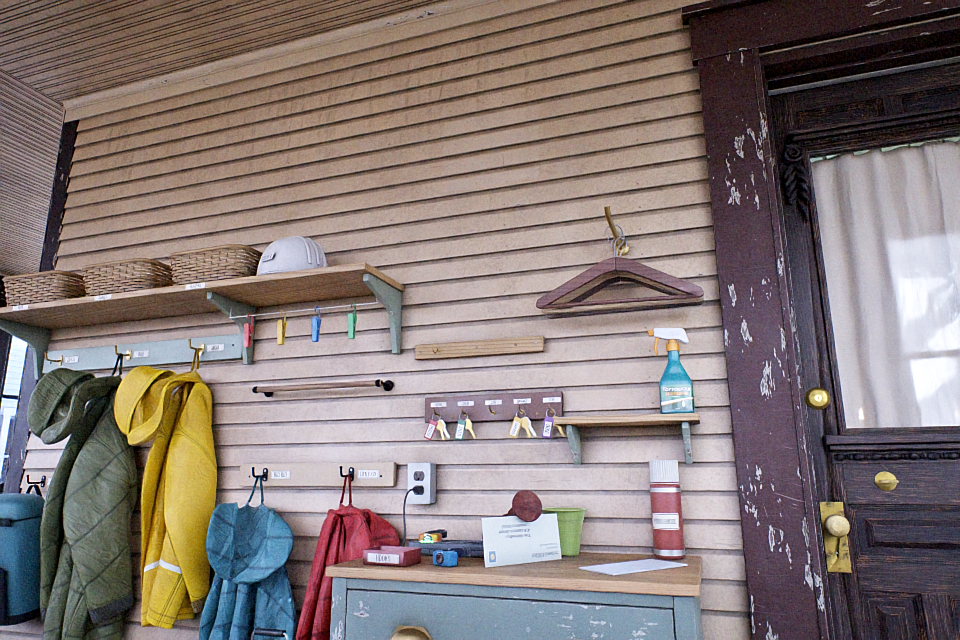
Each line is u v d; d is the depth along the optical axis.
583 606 1.229
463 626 1.296
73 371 2.147
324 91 2.273
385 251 2.039
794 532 1.465
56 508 2.001
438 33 2.159
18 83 2.572
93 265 2.106
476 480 1.773
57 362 2.380
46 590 2.000
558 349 1.778
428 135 2.077
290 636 1.801
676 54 1.856
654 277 1.572
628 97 1.871
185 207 2.373
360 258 2.062
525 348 1.786
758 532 1.489
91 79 2.548
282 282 1.866
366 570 1.380
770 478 1.505
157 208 2.422
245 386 2.106
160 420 1.929
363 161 2.143
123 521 2.048
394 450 1.877
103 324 2.380
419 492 1.766
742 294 1.616
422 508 1.806
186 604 1.936
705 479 1.580
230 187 2.316
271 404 2.058
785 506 1.482
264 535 1.817
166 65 2.468
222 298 2.000
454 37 2.127
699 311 1.675
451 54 2.118
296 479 1.936
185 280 1.983
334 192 2.151
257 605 1.827
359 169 2.136
